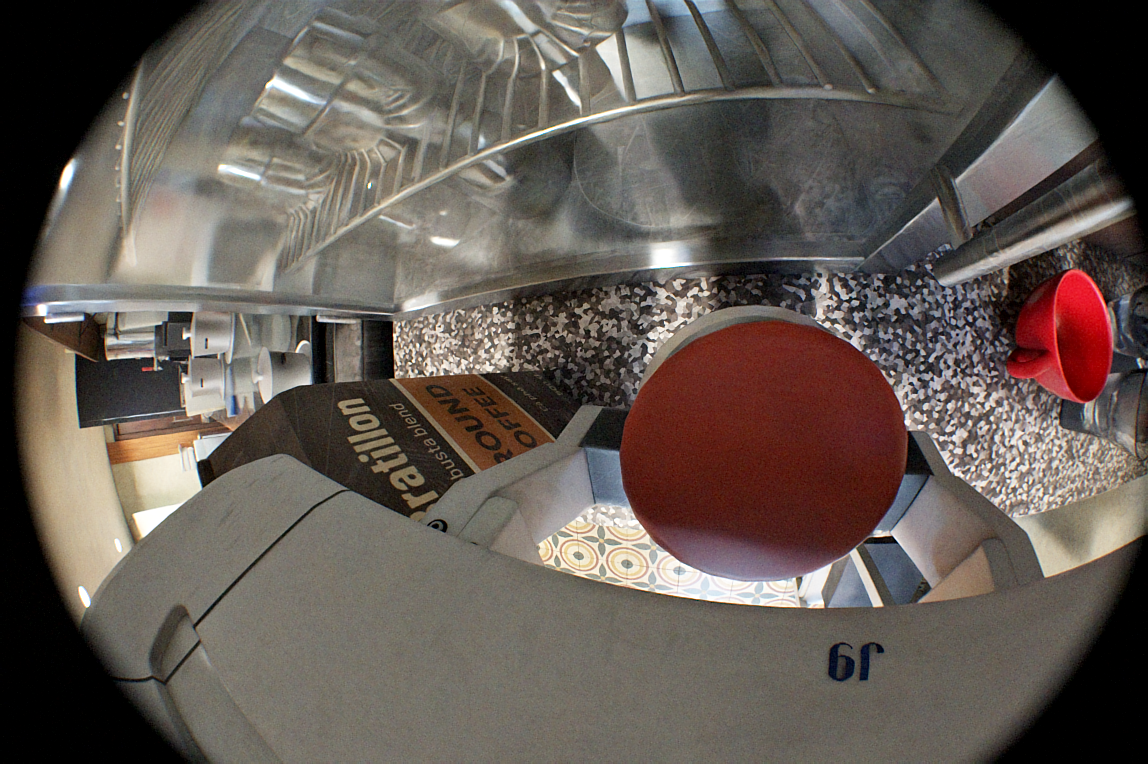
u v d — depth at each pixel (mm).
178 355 682
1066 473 96
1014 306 127
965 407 157
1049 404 112
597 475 67
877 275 181
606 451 62
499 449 157
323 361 342
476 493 52
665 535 53
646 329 252
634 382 259
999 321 137
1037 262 106
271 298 178
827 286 198
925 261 162
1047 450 112
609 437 65
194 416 2400
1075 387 78
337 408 115
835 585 635
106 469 981
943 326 162
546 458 60
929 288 164
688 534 52
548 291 249
